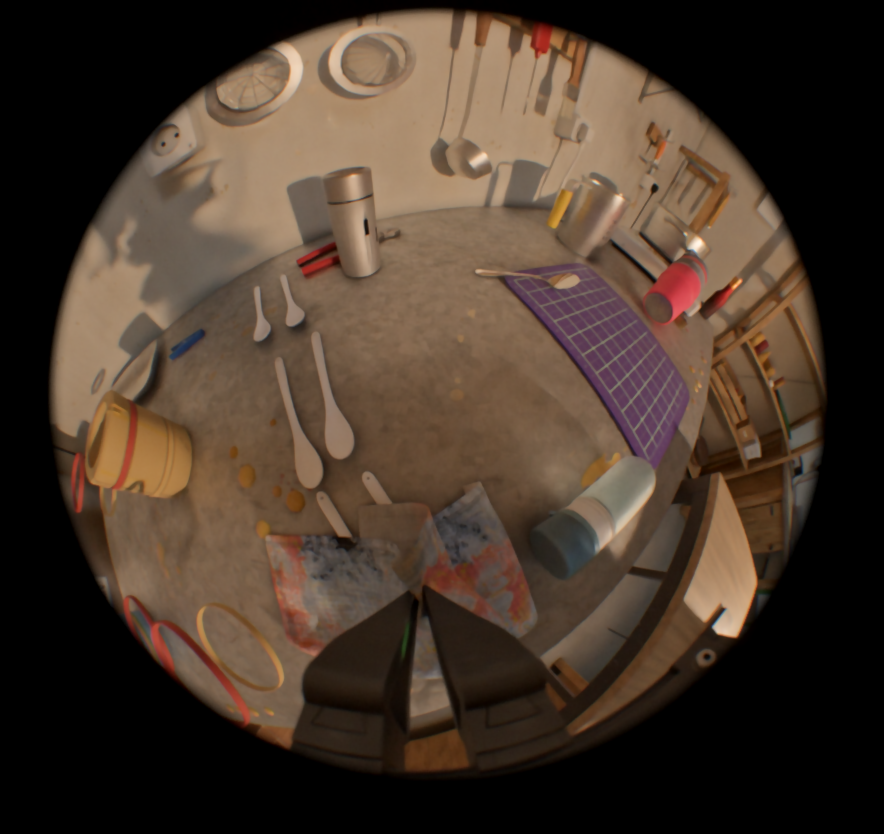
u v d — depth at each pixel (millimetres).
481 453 164
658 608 90
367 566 111
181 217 105
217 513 118
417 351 197
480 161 213
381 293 226
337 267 245
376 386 180
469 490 150
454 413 175
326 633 89
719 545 89
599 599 111
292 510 132
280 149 127
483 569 121
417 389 181
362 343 197
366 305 217
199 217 127
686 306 222
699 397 217
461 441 166
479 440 168
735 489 514
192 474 125
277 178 162
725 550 83
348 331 201
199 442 139
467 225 319
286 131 109
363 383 180
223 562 100
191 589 74
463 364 195
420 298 226
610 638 546
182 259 149
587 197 232
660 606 90
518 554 133
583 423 180
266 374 176
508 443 168
